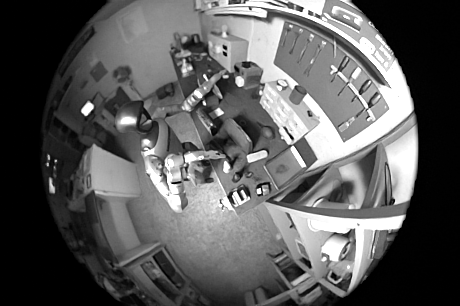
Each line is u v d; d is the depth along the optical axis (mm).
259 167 614
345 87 247
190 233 1146
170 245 1039
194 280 783
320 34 199
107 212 685
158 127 430
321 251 270
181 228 1166
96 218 353
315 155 638
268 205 688
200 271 884
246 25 542
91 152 585
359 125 261
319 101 455
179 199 348
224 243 1106
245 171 606
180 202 351
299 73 479
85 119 965
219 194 1363
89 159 538
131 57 1011
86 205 363
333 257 169
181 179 362
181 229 1160
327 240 291
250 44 666
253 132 696
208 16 795
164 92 1857
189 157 379
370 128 203
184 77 935
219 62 1012
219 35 749
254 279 811
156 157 400
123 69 953
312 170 692
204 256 1010
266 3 169
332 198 397
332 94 353
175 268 797
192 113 752
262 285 728
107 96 1215
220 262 976
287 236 639
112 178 820
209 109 763
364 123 228
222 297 602
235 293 661
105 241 279
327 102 407
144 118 1828
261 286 716
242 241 1117
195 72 963
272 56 588
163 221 1181
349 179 389
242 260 989
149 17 534
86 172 472
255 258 995
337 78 278
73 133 774
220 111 755
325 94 395
